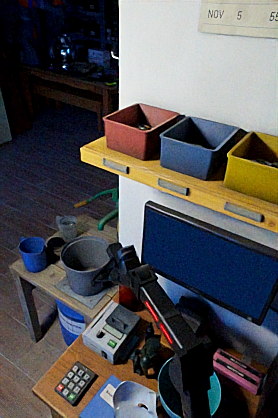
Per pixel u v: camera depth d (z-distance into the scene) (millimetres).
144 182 715
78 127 4644
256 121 714
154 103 831
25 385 1717
